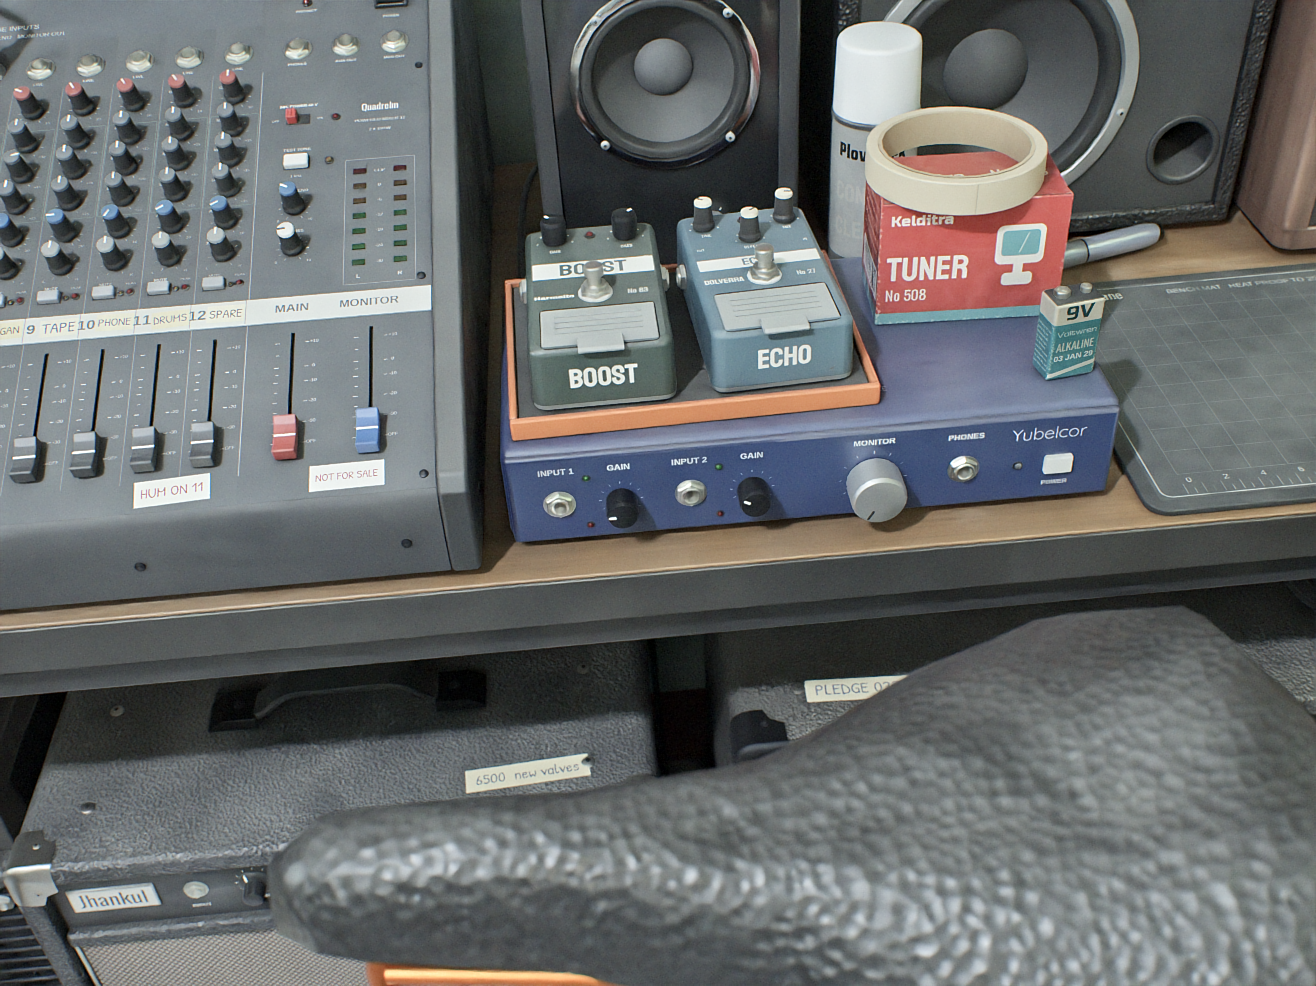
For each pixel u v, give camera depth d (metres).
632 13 0.788
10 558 0.674
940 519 0.724
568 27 0.795
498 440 0.797
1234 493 0.721
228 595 0.706
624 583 0.706
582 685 1.026
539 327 0.686
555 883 0.344
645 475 0.693
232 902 0.975
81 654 0.708
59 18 0.829
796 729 0.912
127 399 0.699
